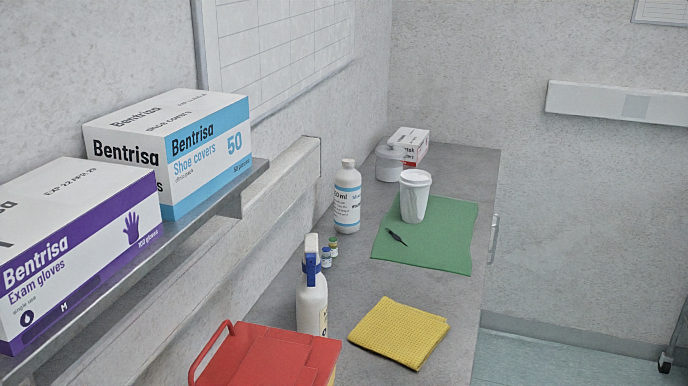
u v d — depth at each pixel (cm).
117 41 62.8
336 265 128.4
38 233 41.0
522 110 199.8
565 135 198.7
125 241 50.2
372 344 101.3
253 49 94.1
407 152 185.3
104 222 46.9
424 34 199.2
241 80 91.5
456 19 193.6
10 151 50.9
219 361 72.4
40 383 54.5
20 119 51.4
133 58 66.0
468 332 106.8
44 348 40.4
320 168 129.1
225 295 100.6
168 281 72.5
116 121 58.9
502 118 203.3
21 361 38.7
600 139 195.4
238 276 104.9
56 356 58.2
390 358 98.8
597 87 184.4
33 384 43.7
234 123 67.6
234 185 68.0
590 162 199.9
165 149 55.1
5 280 37.4
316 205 145.9
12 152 51.1
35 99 52.8
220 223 86.9
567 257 218.4
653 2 171.9
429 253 134.0
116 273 49.5
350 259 130.9
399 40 203.0
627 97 182.5
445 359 99.7
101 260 47.2
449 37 197.0
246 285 109.2
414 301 115.9
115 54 62.8
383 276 124.5
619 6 176.0
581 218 209.9
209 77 81.5
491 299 237.4
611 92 183.6
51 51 53.8
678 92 180.4
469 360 99.5
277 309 112.5
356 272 125.8
